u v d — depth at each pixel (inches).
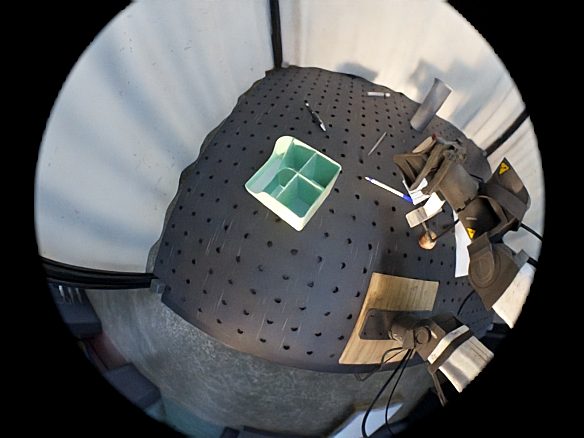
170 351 25.76
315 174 12.34
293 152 11.55
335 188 13.23
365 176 13.49
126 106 5.44
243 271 11.04
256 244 11.76
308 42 17.14
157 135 9.54
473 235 3.95
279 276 10.87
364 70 19.47
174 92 9.09
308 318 9.61
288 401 20.33
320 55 19.50
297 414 16.75
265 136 15.50
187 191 13.68
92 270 3.81
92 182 4.37
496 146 10.57
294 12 11.79
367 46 14.69
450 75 9.80
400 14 5.82
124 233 7.91
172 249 11.65
